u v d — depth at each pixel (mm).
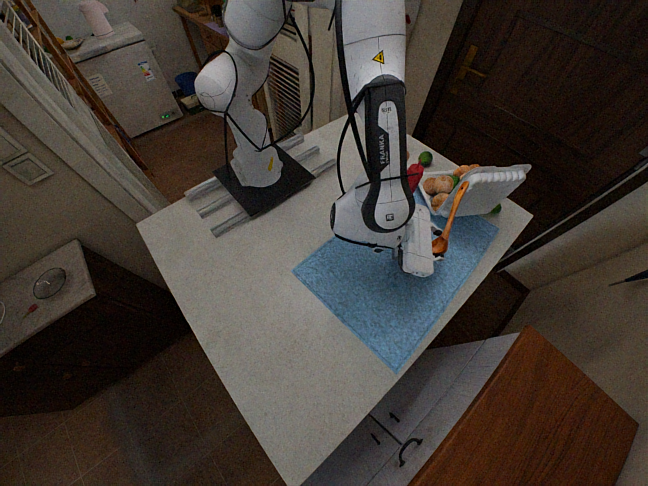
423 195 799
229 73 480
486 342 688
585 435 437
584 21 701
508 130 1113
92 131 789
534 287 1488
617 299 811
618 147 825
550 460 419
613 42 675
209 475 1087
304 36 1019
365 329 612
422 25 1120
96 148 774
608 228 995
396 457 543
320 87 1162
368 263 708
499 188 613
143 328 1036
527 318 1269
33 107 507
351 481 599
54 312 672
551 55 830
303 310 639
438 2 1006
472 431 448
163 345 1266
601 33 686
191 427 1186
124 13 1971
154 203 1124
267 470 1107
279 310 638
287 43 1128
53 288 710
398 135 337
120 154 1080
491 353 612
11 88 456
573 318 946
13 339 625
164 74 2551
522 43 877
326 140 1004
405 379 990
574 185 1020
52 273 736
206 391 1274
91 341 863
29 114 510
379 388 548
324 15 886
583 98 830
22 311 668
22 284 713
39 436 1115
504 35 903
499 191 626
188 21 2340
